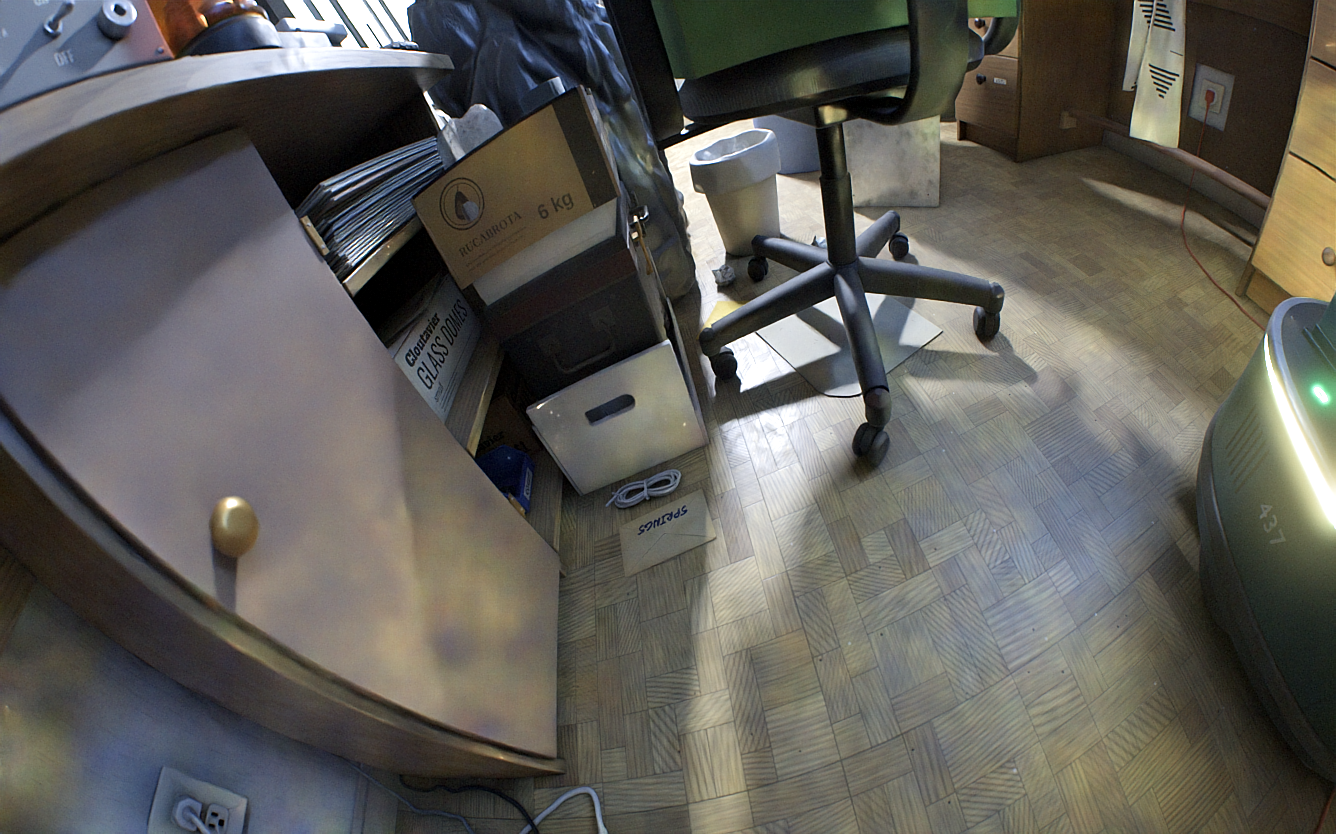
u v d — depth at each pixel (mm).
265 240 209
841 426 625
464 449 463
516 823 411
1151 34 318
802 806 339
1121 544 322
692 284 1027
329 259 312
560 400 602
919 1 212
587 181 432
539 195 431
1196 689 185
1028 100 825
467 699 320
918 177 913
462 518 406
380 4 703
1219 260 414
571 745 464
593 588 610
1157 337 430
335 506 246
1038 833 218
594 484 729
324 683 201
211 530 133
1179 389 364
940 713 337
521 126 377
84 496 71
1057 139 898
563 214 452
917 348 656
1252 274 304
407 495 332
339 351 282
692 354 889
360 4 597
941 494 487
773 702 421
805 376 718
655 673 494
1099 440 408
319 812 335
